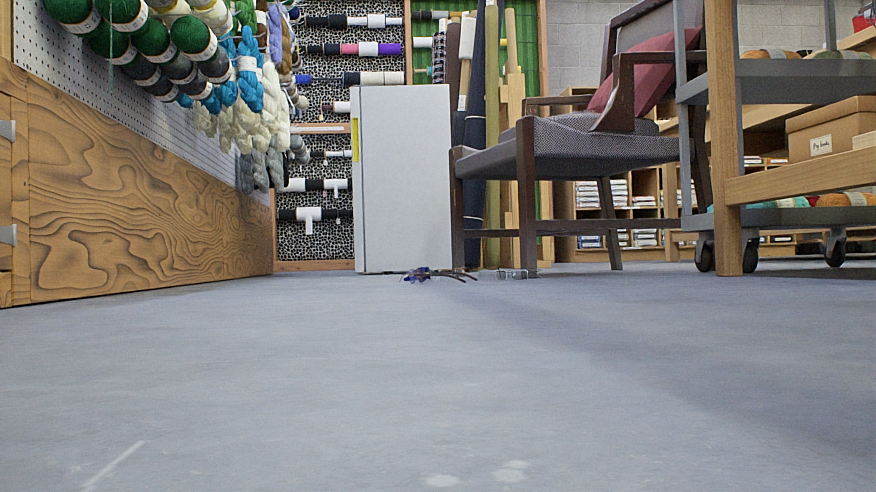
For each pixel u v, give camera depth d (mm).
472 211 3815
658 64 2192
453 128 4075
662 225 2147
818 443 214
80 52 1551
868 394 283
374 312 842
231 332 641
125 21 1393
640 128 2178
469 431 245
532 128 2000
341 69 6303
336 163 6278
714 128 1691
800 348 422
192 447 234
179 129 2388
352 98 3338
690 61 2169
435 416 271
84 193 1521
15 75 1224
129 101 1877
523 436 236
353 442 235
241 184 3442
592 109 2392
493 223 3670
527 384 333
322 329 644
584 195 6249
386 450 224
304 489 187
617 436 232
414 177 3334
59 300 1463
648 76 2186
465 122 4051
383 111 3339
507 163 2124
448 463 207
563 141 2028
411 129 3338
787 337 477
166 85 1954
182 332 655
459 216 2491
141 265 1898
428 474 197
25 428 268
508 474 195
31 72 1315
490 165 2209
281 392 331
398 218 3329
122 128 1775
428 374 371
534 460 208
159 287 2059
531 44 6477
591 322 631
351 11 6323
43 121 1330
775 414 255
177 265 2264
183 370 411
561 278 1920
